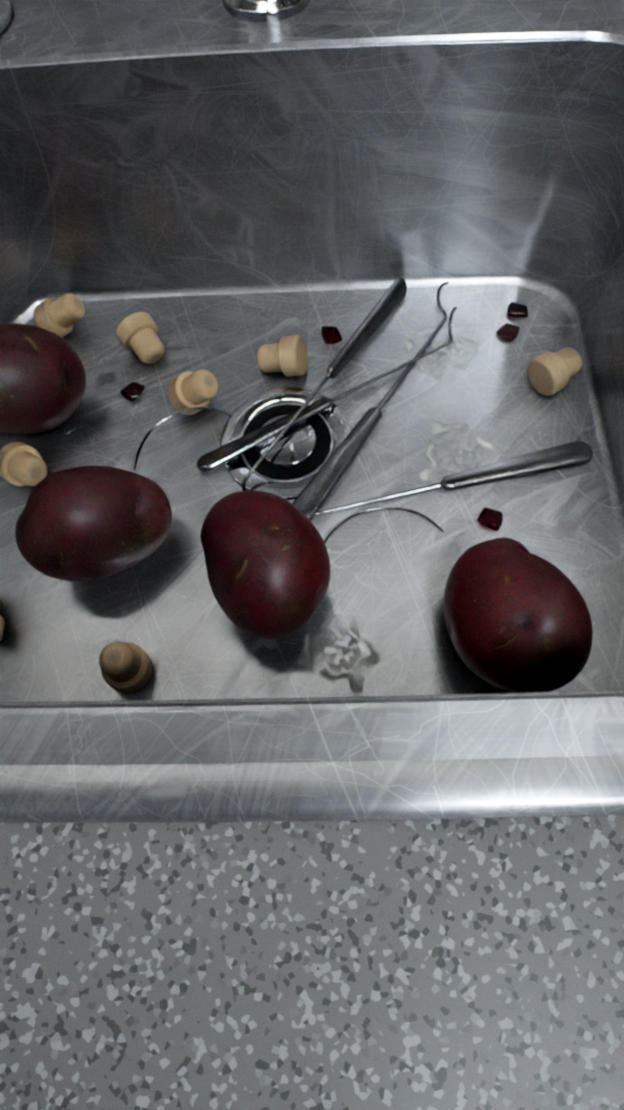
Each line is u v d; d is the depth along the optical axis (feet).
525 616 1.163
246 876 0.710
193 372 1.585
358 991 0.664
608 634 1.371
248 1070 0.640
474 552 1.265
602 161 1.440
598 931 0.676
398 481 1.530
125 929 0.693
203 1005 0.664
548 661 1.167
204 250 1.678
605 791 0.717
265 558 1.215
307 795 0.728
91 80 1.326
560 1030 0.643
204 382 1.524
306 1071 0.638
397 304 1.714
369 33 1.278
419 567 1.445
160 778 0.741
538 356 1.558
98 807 0.731
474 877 0.701
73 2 1.367
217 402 1.635
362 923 0.688
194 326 1.732
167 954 0.683
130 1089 0.637
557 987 0.658
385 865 0.709
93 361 1.700
